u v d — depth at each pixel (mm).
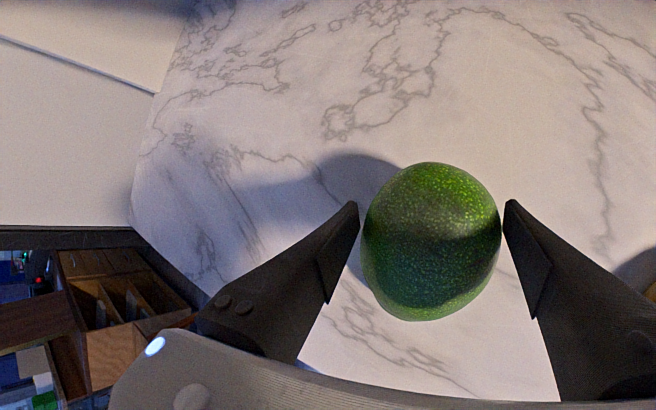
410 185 88
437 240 78
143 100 448
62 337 1172
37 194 311
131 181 473
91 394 947
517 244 74
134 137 455
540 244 59
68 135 339
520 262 70
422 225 81
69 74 310
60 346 1102
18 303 835
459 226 76
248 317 52
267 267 70
